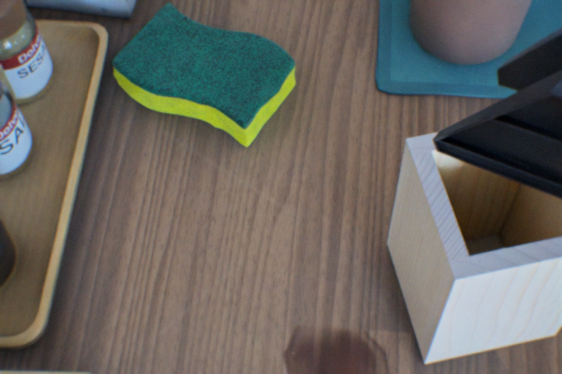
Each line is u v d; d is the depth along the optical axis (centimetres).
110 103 60.1
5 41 56.2
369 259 53.8
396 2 63.9
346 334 51.5
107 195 56.5
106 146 58.4
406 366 50.4
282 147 58.0
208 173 57.2
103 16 64.0
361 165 57.2
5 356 51.2
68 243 54.8
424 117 59.0
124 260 54.2
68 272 53.8
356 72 61.0
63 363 51.0
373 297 52.6
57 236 52.8
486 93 59.7
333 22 63.3
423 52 61.6
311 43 62.3
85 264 54.1
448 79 60.3
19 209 55.4
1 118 53.2
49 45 61.9
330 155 57.6
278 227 55.1
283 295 52.8
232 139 58.4
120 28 63.4
